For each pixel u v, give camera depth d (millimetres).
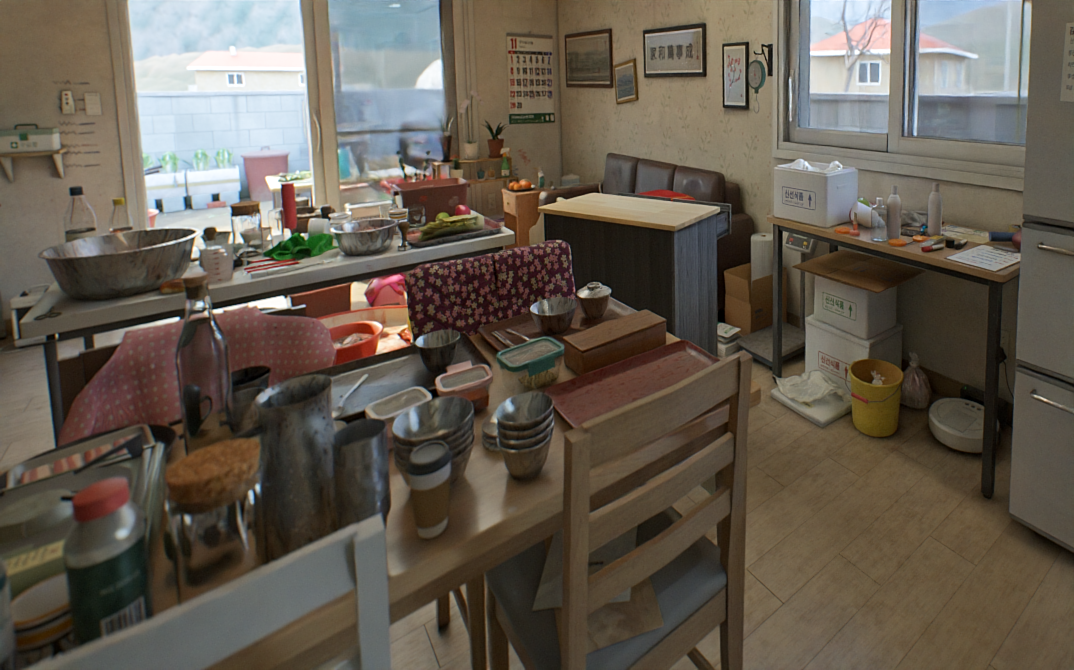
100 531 682
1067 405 1939
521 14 5999
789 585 1911
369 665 768
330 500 933
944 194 2986
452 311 1711
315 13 4837
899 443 2656
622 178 4876
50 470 1068
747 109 4075
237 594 657
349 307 4054
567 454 946
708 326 2732
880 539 2101
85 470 971
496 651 1302
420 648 1703
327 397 944
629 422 1011
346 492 864
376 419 929
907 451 2599
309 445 910
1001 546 2068
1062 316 1934
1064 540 1974
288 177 6572
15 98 3776
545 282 1889
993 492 2310
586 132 5932
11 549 810
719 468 1202
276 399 947
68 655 579
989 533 2128
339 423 1163
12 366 3402
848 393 3033
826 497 2314
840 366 3061
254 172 7978
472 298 1748
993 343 2240
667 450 1214
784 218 3052
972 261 2317
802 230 2919
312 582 708
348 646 876
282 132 8540
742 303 3663
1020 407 2058
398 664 1656
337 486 868
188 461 792
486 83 5805
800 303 3677
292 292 2243
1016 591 1886
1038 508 2033
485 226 2899
